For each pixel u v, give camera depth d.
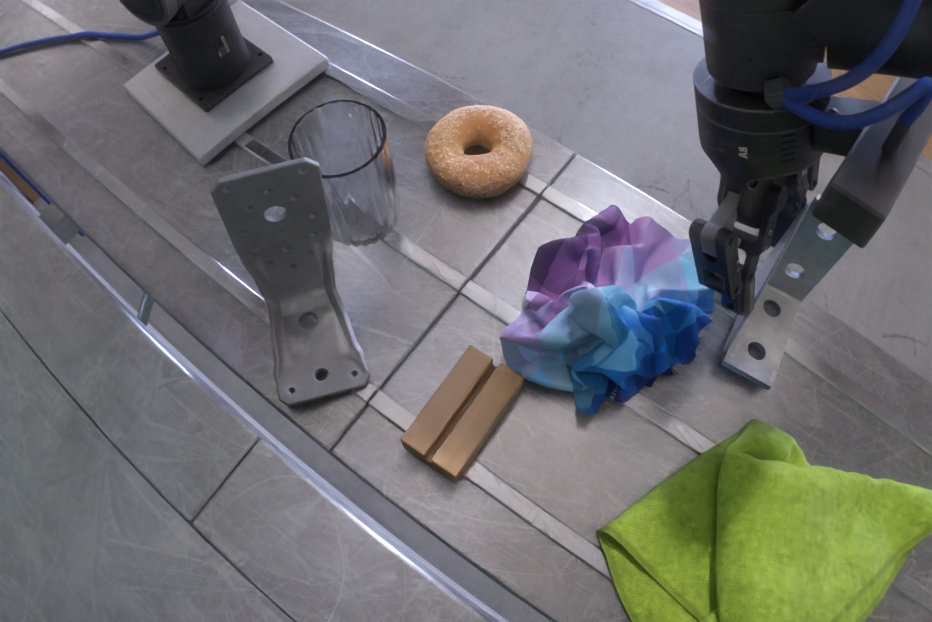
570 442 0.416
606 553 0.380
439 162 0.476
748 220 0.342
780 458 0.383
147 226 0.488
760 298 0.447
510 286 0.461
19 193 1.384
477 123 0.487
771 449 0.382
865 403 0.419
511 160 0.473
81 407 0.318
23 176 0.800
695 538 0.382
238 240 0.377
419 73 0.546
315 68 0.533
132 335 0.334
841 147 0.281
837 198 0.249
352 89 0.538
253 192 0.346
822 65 0.289
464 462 0.385
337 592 0.282
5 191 0.379
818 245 0.397
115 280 1.365
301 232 0.392
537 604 0.376
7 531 0.289
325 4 1.715
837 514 0.374
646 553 0.377
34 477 0.301
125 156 0.519
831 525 0.370
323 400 0.429
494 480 0.404
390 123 0.523
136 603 0.277
